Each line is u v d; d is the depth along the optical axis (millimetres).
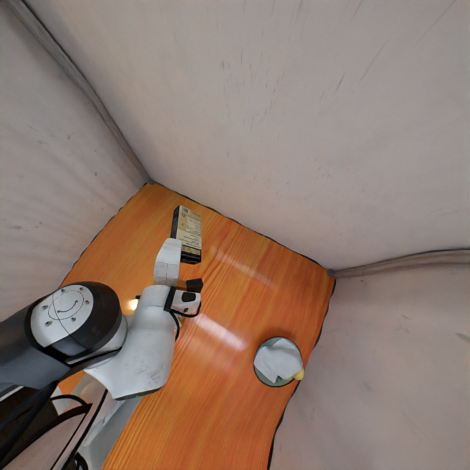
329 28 116
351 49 118
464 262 209
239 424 389
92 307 119
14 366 75
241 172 431
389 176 202
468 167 146
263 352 474
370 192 253
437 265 238
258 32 138
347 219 350
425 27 106
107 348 132
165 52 200
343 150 223
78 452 362
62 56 303
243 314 573
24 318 86
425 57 112
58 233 510
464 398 184
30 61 292
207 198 717
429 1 102
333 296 584
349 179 263
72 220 557
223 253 686
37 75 300
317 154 258
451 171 152
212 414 404
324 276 637
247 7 129
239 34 145
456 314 203
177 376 466
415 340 225
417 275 272
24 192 355
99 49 252
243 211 629
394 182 202
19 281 429
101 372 132
